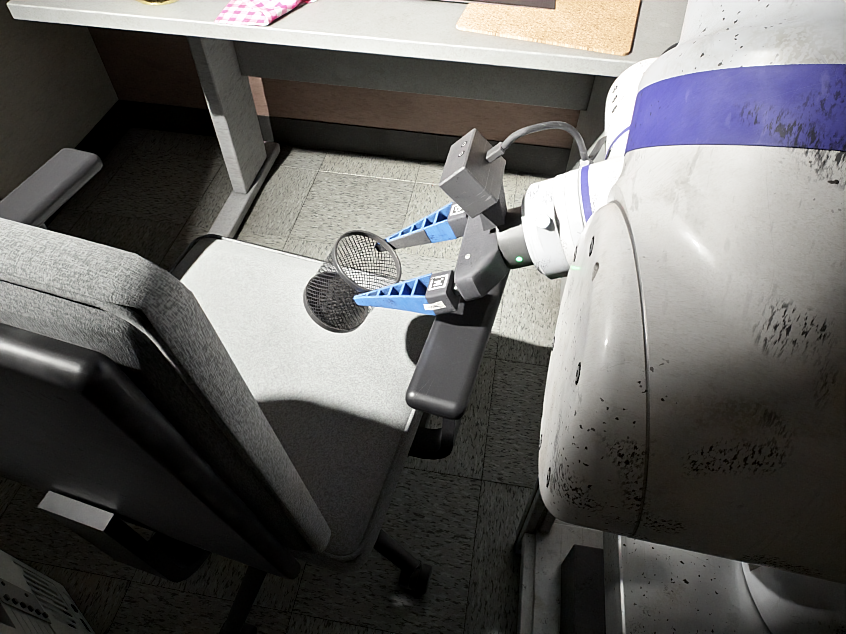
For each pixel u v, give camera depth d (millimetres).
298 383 795
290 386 792
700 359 212
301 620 1036
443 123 1748
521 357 1391
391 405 777
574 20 882
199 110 1859
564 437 241
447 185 513
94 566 1090
